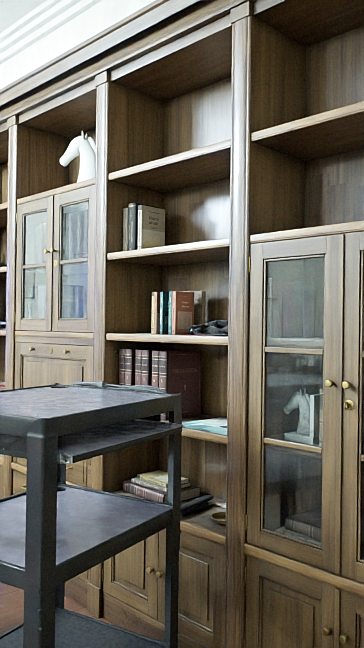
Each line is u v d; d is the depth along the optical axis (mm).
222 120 2597
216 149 2172
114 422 1704
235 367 2073
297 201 2254
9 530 1781
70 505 2034
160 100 2850
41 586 1451
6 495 3214
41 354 3008
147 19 2342
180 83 2648
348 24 2114
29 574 1467
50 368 2954
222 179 2591
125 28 2439
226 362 2559
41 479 1451
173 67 2485
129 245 2642
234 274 2083
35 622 1454
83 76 2731
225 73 2537
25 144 3243
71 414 1548
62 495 2151
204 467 2642
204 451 2643
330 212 2205
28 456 1474
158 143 2842
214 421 2436
